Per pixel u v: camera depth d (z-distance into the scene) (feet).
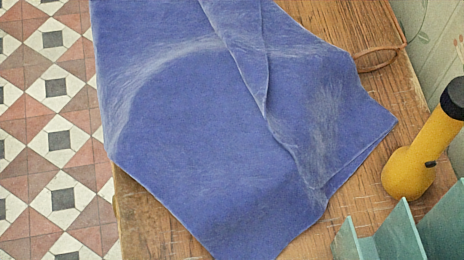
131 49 1.861
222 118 1.670
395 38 1.940
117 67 1.813
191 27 1.911
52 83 4.785
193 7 1.952
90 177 4.413
